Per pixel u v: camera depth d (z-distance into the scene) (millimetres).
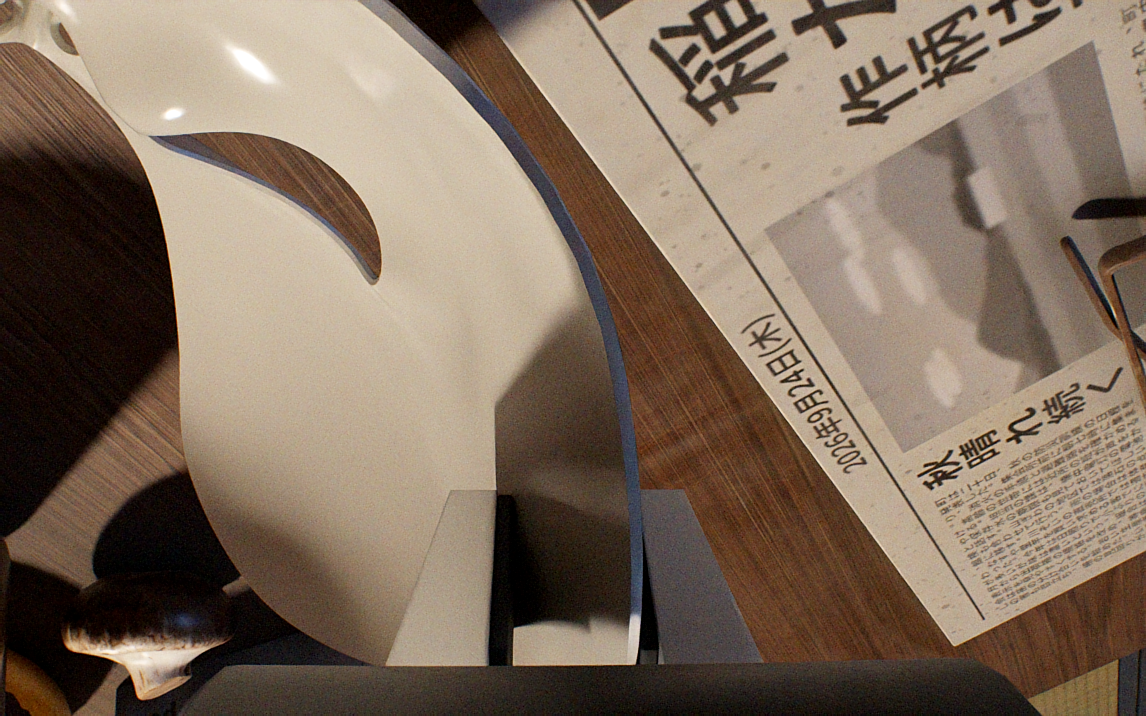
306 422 223
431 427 189
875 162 289
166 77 145
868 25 260
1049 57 278
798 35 258
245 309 221
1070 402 384
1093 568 473
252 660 378
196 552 342
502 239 130
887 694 63
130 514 324
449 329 165
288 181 260
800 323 325
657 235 290
